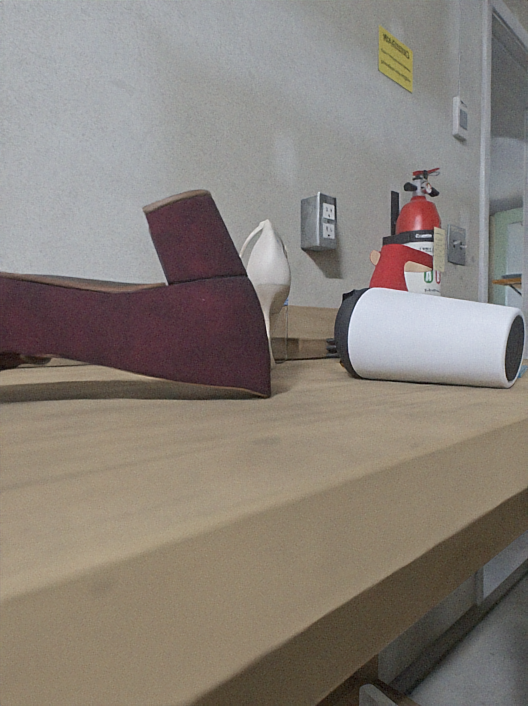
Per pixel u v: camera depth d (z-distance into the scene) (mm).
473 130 1489
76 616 81
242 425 206
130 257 697
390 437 181
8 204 583
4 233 581
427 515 167
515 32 1684
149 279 719
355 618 227
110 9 667
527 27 1793
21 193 593
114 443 172
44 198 612
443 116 1351
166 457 152
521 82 2001
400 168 1200
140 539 91
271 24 881
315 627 207
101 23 658
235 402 277
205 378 273
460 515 186
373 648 239
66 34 626
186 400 286
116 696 87
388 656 1217
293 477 130
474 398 294
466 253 1476
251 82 850
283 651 193
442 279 1370
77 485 123
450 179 1390
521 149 3082
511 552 1946
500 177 3627
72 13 631
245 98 841
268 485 123
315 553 125
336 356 795
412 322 365
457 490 183
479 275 1543
